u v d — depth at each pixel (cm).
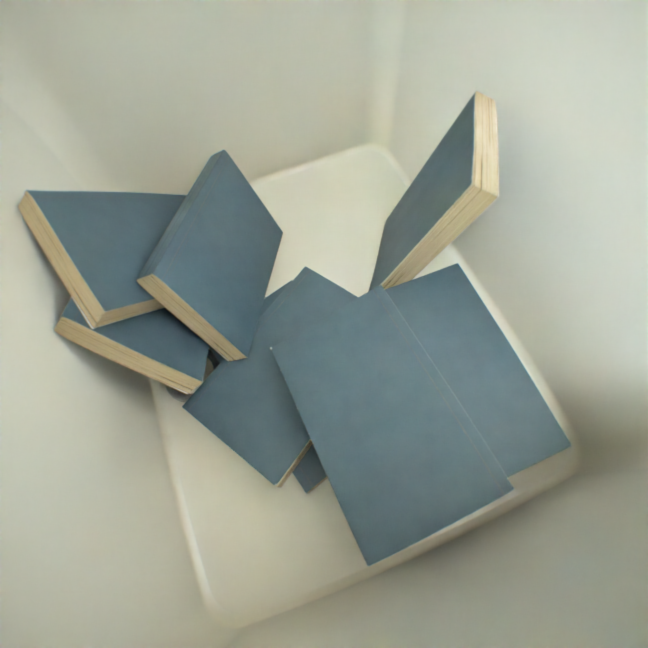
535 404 29.3
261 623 27.9
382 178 48.9
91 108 34.6
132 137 38.8
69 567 18.5
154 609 23.4
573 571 15.5
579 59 22.1
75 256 25.3
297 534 32.1
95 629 18.9
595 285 26.8
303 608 28.0
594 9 21.2
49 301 26.0
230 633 27.7
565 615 13.2
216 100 39.2
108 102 34.8
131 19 30.6
